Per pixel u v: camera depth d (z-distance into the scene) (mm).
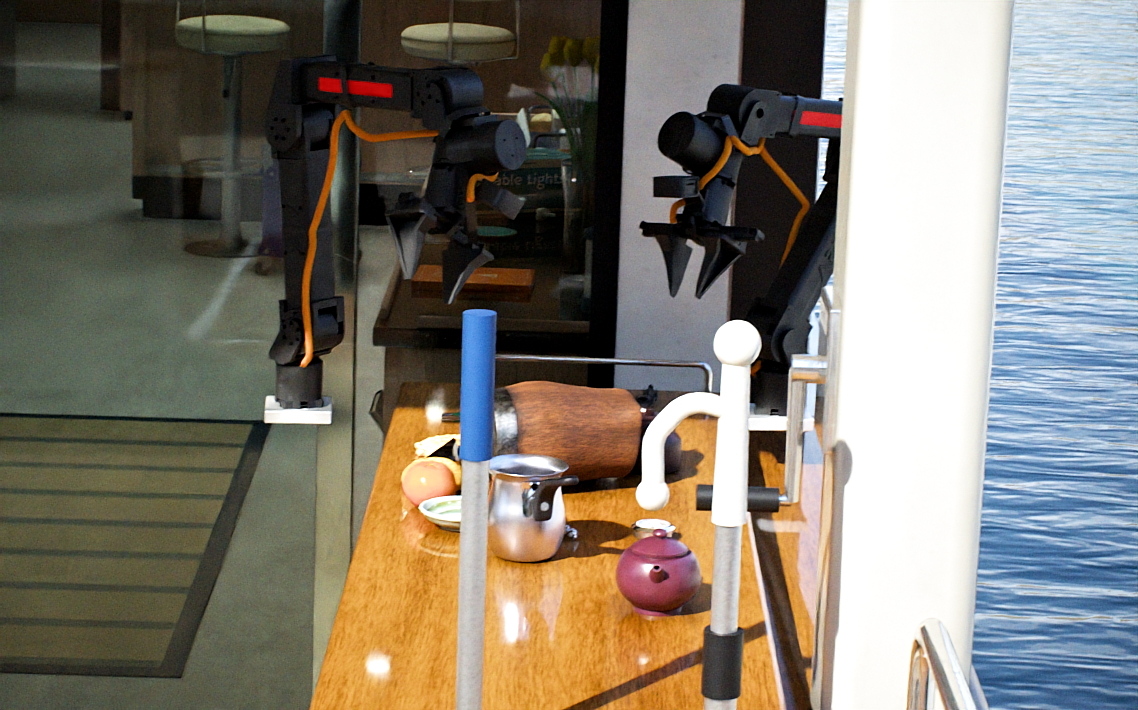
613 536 3366
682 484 3598
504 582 3178
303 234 3778
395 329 4419
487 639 2985
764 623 3068
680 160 3694
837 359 2738
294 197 3778
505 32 9355
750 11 4111
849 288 2704
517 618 3056
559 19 9839
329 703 2782
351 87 3691
